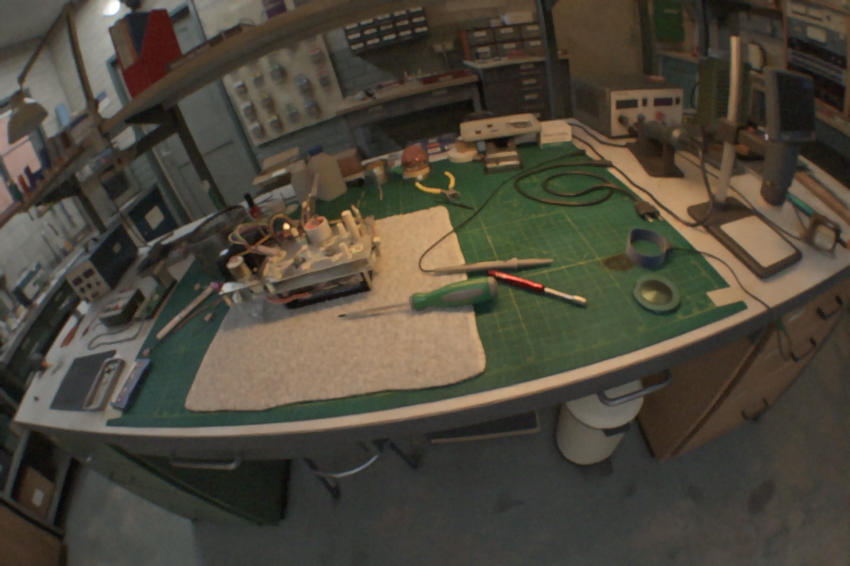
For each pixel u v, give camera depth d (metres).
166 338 0.501
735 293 0.304
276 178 2.192
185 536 0.927
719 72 0.520
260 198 0.914
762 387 0.529
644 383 0.867
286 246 0.496
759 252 0.320
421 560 0.821
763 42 1.182
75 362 0.530
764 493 0.593
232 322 0.479
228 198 2.678
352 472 0.898
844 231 0.291
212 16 1.597
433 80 1.702
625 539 0.708
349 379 0.355
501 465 1.011
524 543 0.797
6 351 0.837
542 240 0.462
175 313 0.557
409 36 1.830
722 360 0.500
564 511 0.839
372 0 0.524
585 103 0.726
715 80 0.524
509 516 0.875
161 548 0.872
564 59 1.620
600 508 0.809
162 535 0.922
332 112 2.223
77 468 1.203
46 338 1.152
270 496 0.941
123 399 0.392
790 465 0.599
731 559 0.500
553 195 0.546
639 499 0.785
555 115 0.856
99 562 0.748
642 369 0.300
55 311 1.257
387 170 0.730
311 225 0.476
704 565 0.535
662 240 0.380
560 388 0.301
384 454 1.133
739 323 0.279
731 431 0.808
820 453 0.546
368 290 0.456
